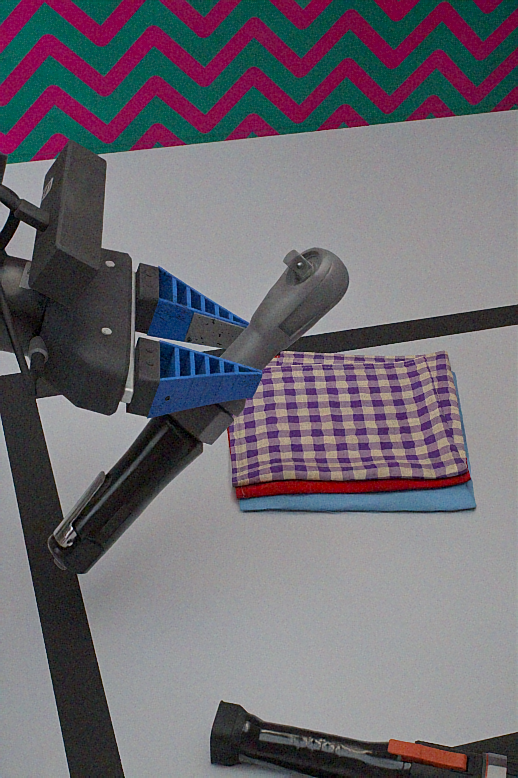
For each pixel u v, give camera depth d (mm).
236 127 1329
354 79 1333
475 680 729
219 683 723
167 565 802
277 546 819
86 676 725
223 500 855
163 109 1290
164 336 702
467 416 940
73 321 626
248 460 879
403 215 1203
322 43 1295
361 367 972
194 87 1284
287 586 789
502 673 734
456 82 1374
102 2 1198
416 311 1061
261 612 770
